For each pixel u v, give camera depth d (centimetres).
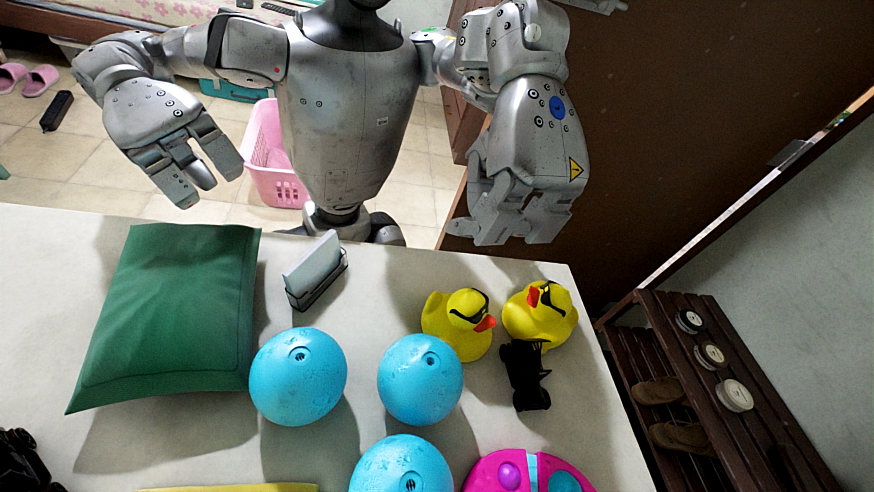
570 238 114.1
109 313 32.6
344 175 62.9
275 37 46.7
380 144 60.9
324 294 47.0
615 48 70.4
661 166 94.7
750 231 104.6
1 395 32.7
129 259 35.9
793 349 91.8
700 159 94.2
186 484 31.8
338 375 34.0
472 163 33.0
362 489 28.5
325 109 51.7
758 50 73.4
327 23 48.7
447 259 56.0
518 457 38.7
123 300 33.2
